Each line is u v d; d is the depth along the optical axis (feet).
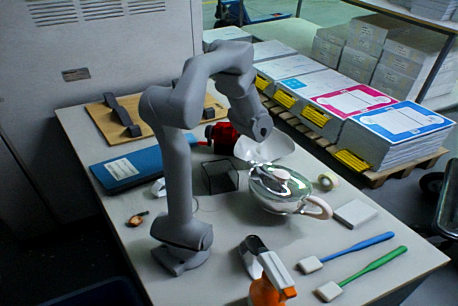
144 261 2.651
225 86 2.384
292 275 2.564
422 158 7.135
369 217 2.949
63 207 5.653
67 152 4.950
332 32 9.643
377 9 7.658
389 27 8.082
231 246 2.755
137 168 3.407
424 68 7.640
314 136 7.716
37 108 4.317
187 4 4.227
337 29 9.819
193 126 1.739
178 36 4.458
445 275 5.567
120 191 3.191
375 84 8.782
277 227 2.903
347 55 9.208
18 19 3.587
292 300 2.418
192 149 3.712
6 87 3.991
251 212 3.027
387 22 8.340
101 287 3.785
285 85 8.284
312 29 12.295
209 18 14.984
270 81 8.744
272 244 2.772
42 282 5.445
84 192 5.622
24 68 3.933
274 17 14.416
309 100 7.594
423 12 7.008
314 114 7.455
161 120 1.695
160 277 2.548
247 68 2.243
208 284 2.506
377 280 2.539
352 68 9.271
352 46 9.025
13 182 4.914
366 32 8.435
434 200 6.817
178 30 4.403
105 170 3.383
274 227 2.902
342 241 2.800
